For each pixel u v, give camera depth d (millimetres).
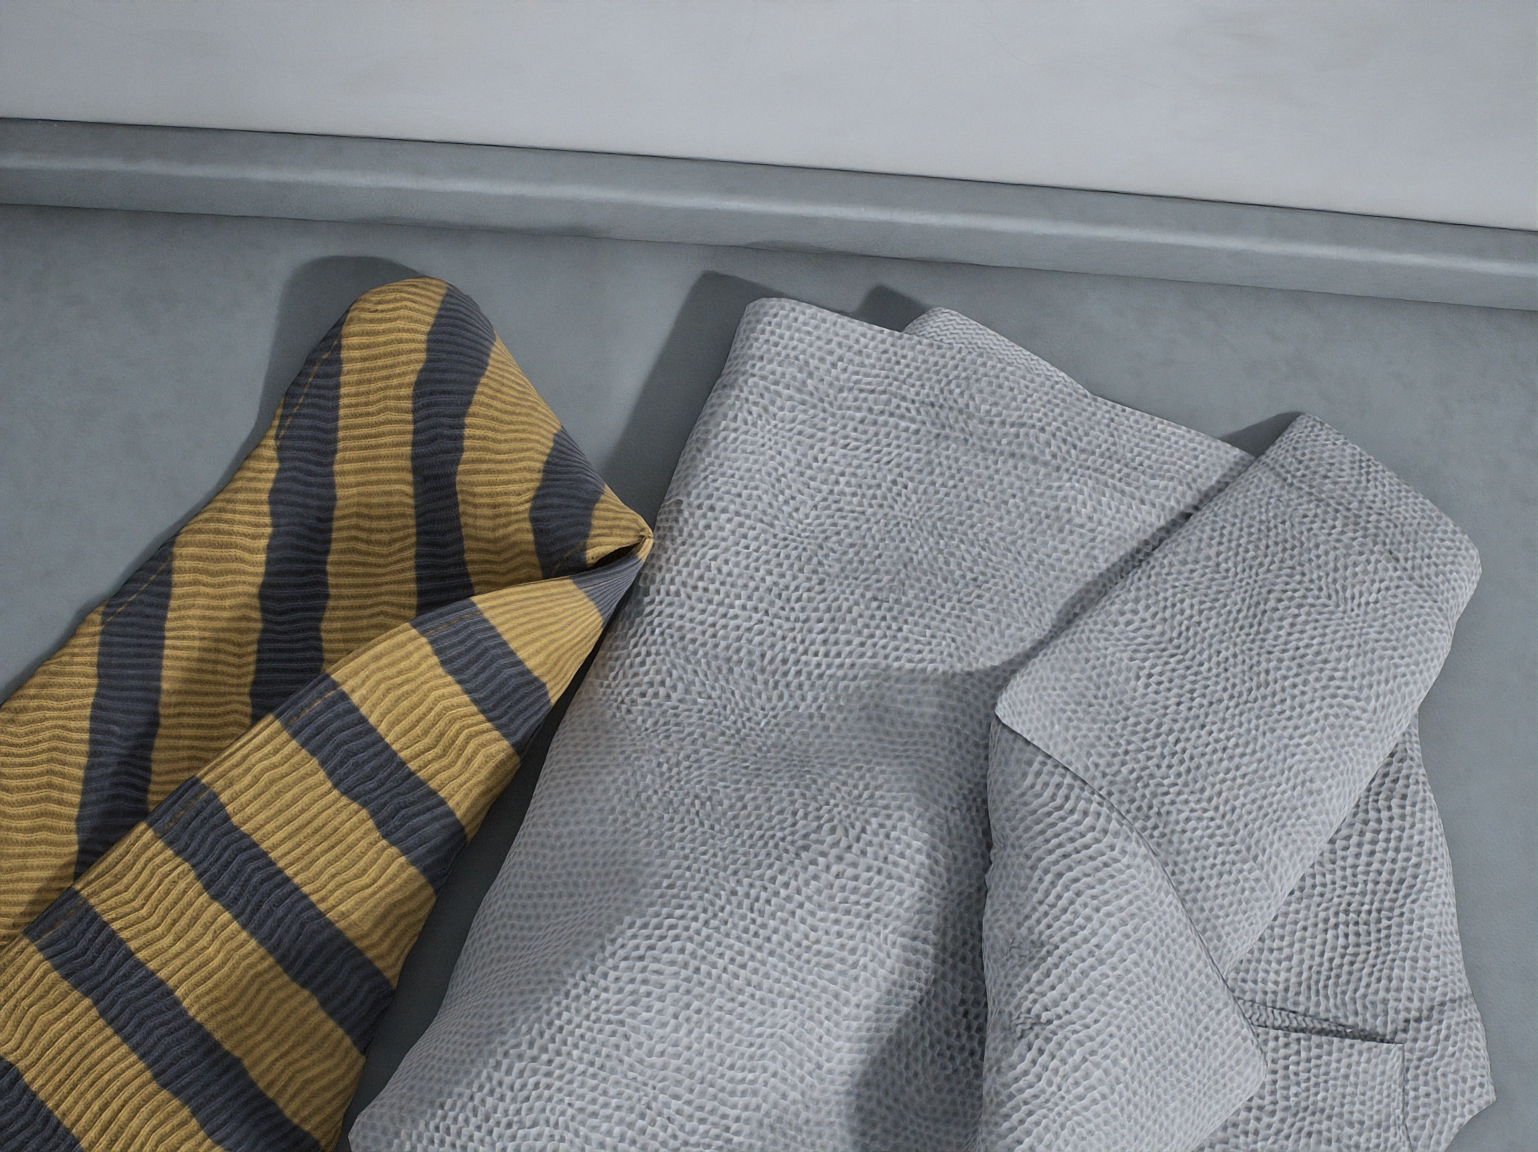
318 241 501
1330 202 512
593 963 412
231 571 468
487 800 452
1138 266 517
